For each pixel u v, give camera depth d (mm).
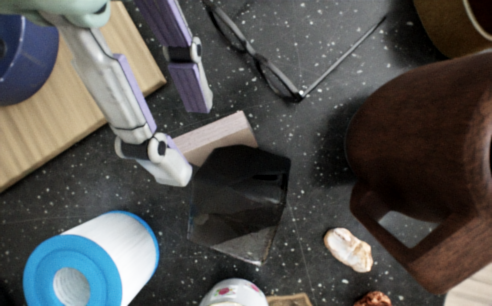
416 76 173
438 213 150
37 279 242
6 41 255
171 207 308
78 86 296
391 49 265
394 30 264
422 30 260
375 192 196
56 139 304
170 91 300
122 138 89
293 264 292
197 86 131
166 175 113
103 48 66
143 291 319
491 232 108
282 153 287
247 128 216
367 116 197
